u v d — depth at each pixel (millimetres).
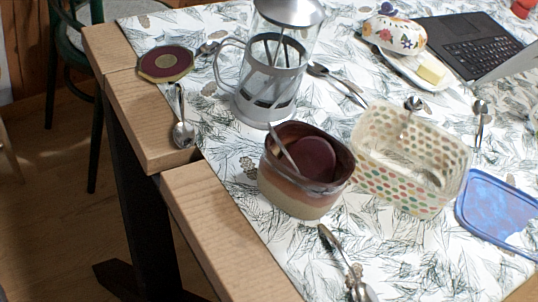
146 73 828
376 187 735
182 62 846
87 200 1525
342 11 1124
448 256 703
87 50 885
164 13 968
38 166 1568
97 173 1605
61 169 1582
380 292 641
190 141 749
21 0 1378
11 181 1502
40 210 1458
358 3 1168
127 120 762
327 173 702
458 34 1153
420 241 714
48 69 1512
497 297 668
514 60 922
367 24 1022
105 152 1671
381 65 1004
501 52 1154
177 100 810
